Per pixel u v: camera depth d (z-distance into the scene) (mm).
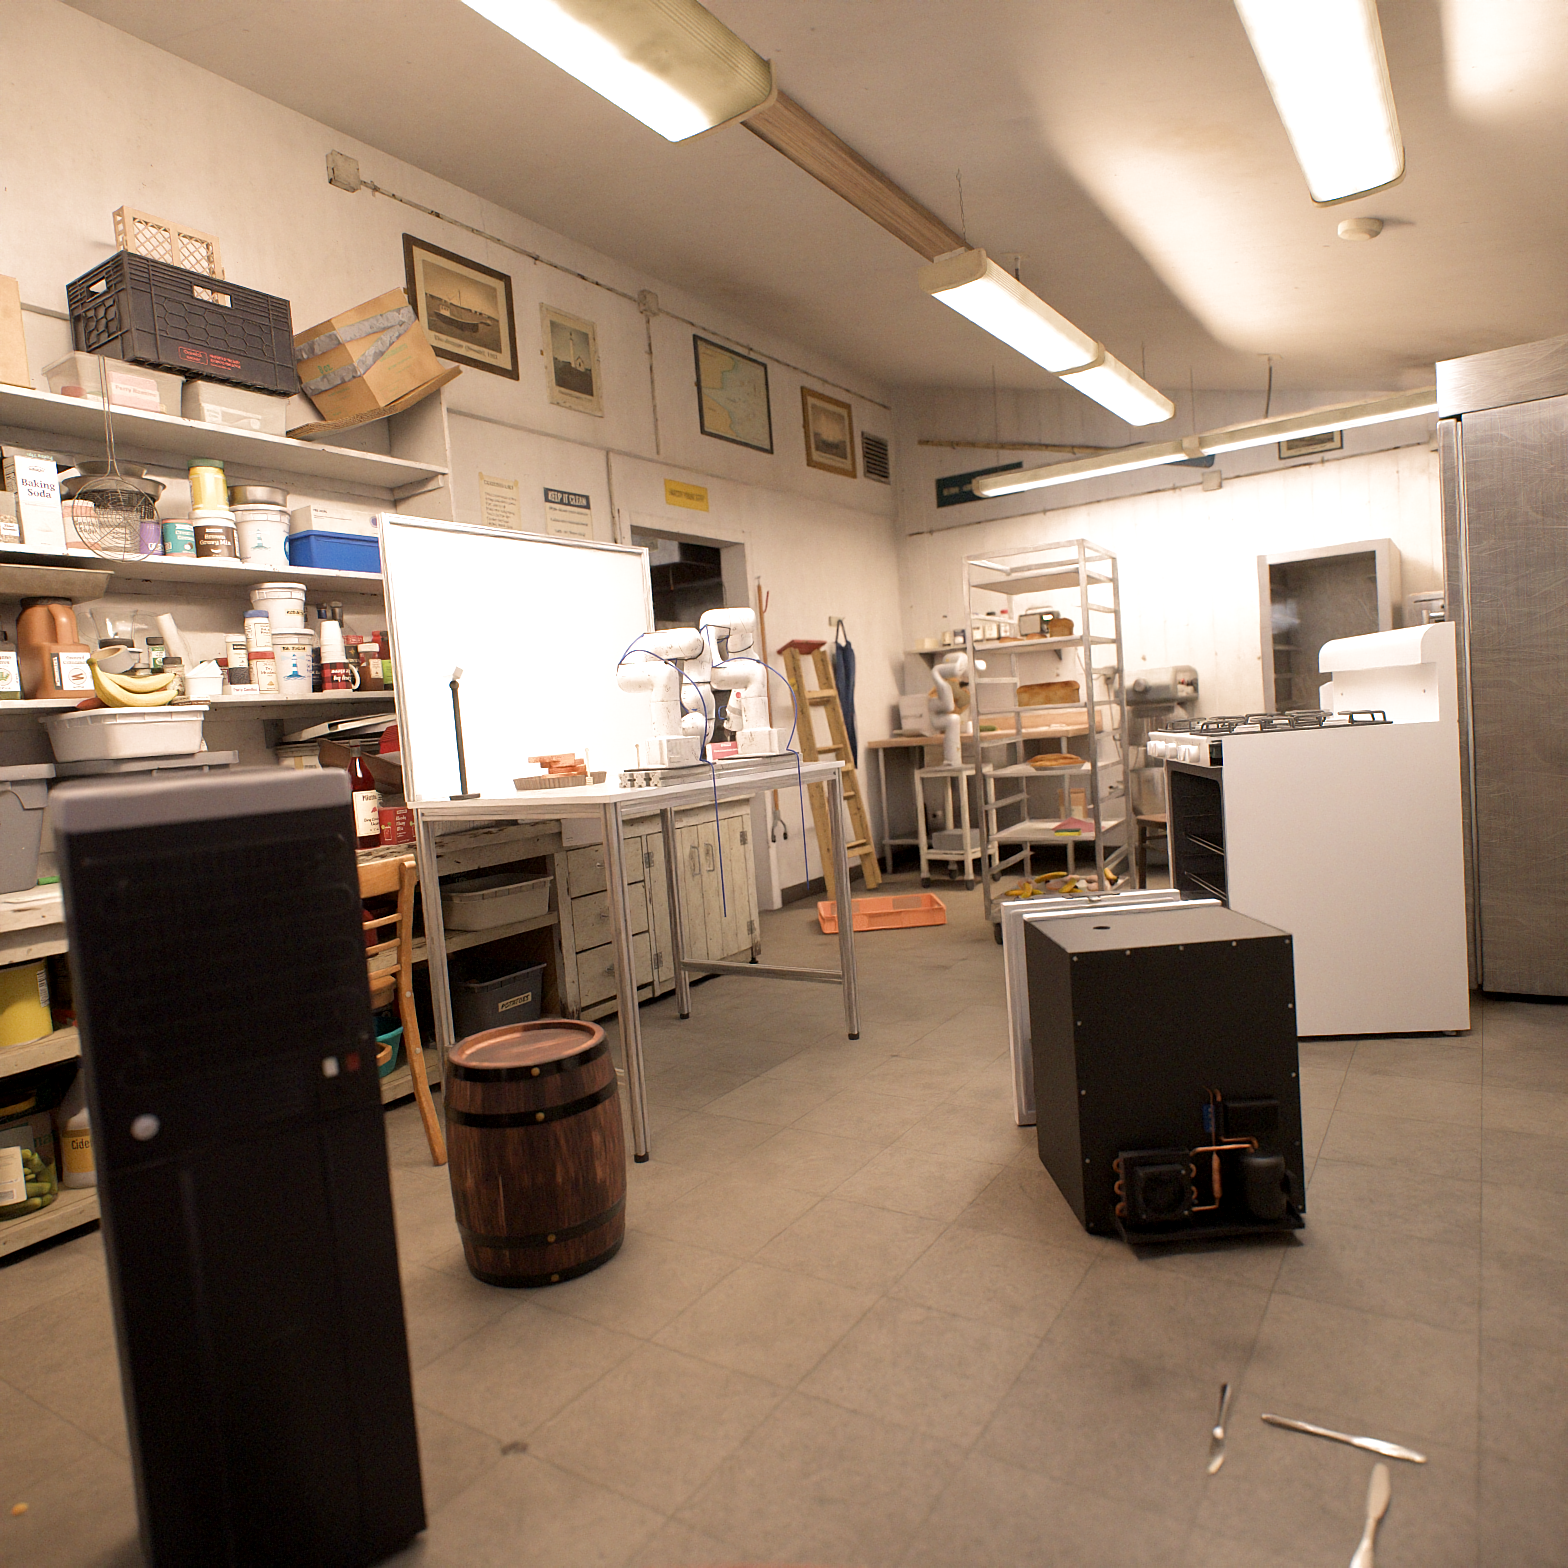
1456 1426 1501
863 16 2617
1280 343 5062
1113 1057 2087
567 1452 1593
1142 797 6034
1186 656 6438
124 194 3191
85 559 2869
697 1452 1570
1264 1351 1703
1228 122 2934
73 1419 1771
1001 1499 1431
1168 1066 2091
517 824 3564
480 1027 3536
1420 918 3062
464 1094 2071
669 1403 1690
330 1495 1363
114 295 2909
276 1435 1324
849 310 5414
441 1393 1763
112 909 1218
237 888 1295
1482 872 3341
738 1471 1524
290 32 3077
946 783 6526
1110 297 4662
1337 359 5222
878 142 3342
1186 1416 1565
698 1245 2196
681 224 4376
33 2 3003
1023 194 3620
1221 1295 1868
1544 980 3280
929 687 7386
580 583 3585
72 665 2823
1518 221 3353
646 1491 1498
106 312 2952
